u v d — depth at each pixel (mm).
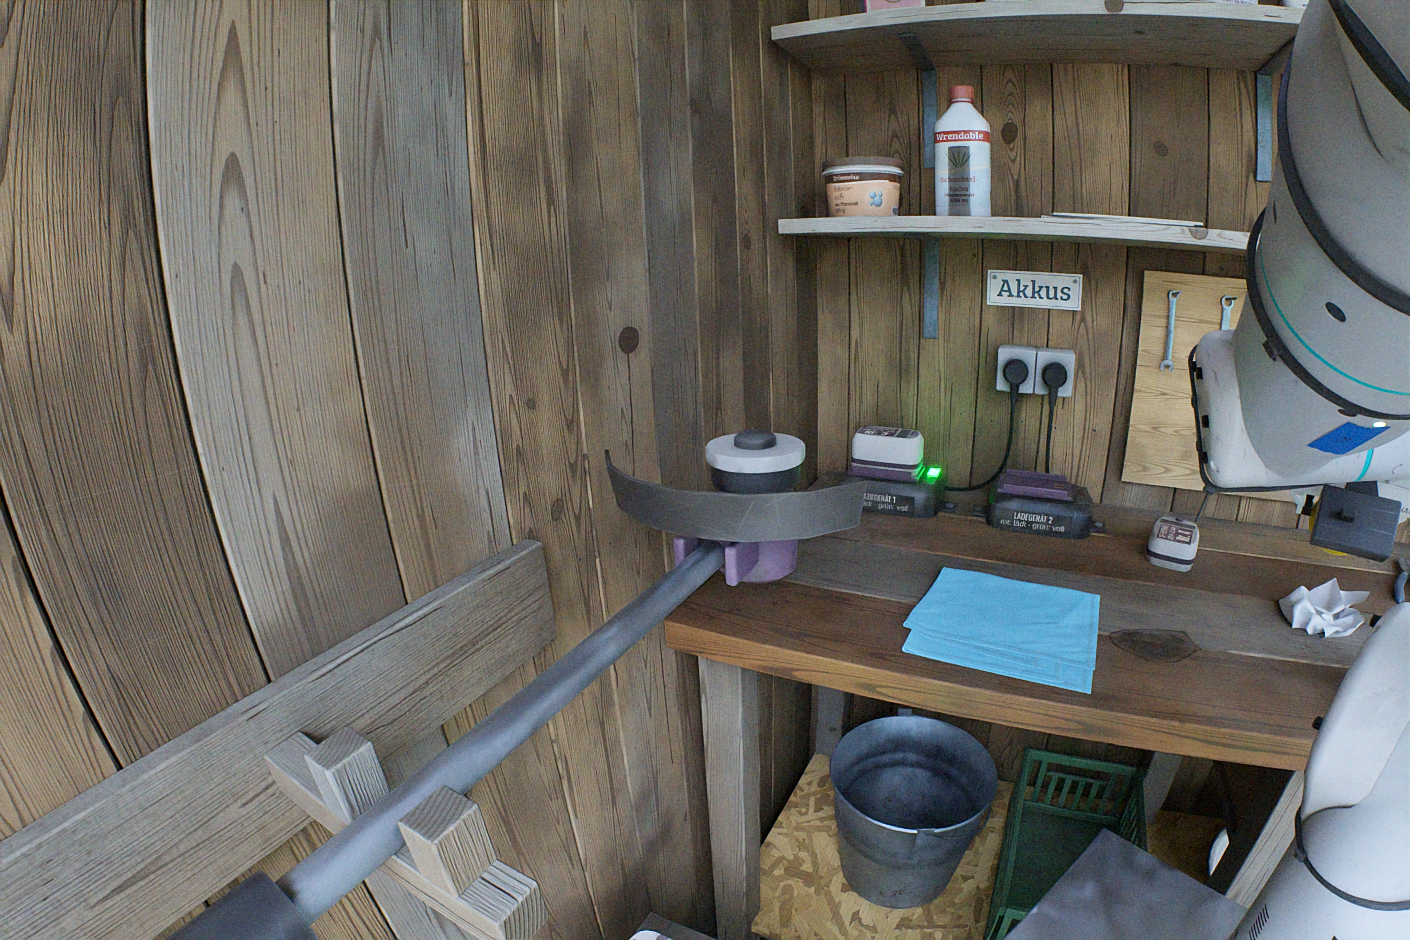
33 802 216
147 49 230
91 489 250
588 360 615
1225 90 747
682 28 667
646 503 525
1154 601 726
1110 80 827
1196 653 613
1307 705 499
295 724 350
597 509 659
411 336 430
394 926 445
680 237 732
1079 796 1126
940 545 927
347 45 334
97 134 220
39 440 223
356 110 353
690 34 684
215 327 302
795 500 485
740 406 934
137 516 274
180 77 249
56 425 230
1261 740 479
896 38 813
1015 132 927
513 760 576
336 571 396
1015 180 954
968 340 1080
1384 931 194
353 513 405
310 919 218
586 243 586
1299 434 235
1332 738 230
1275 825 523
